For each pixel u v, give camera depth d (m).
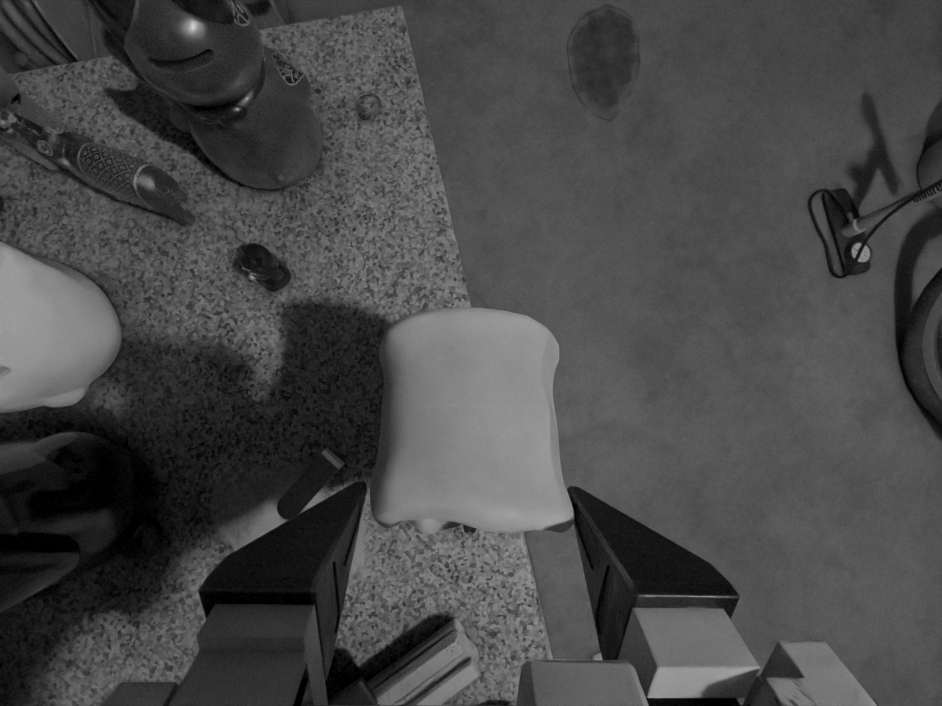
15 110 0.295
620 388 1.204
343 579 0.126
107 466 0.270
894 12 1.331
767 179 1.271
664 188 1.257
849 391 1.226
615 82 1.280
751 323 1.232
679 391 1.209
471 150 1.247
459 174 1.239
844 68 1.309
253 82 0.248
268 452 0.319
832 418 1.217
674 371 1.213
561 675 0.083
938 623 1.180
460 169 1.241
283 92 0.274
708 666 0.091
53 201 0.329
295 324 0.328
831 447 1.210
